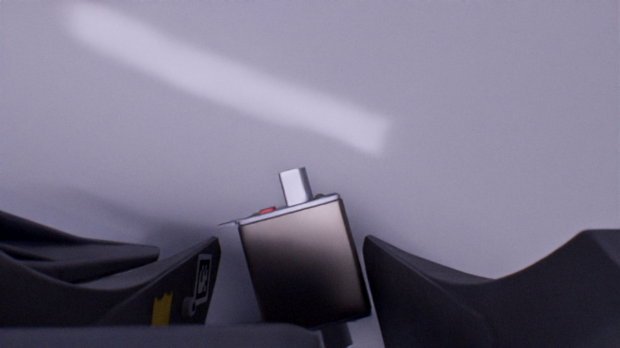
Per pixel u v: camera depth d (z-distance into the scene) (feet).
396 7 0.666
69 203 0.693
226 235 0.699
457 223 0.699
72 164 0.687
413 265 0.324
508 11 0.667
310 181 0.691
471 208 0.697
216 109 0.680
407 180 0.692
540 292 0.165
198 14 0.666
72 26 0.666
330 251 0.444
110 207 0.694
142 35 0.668
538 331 0.167
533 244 0.703
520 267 0.706
